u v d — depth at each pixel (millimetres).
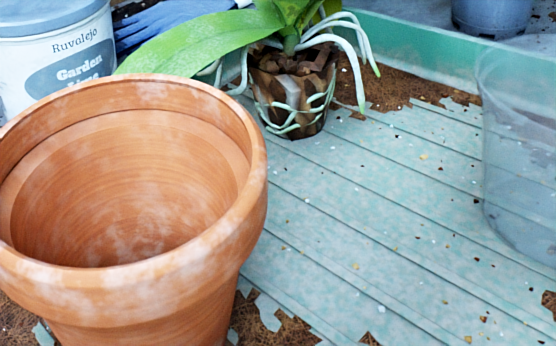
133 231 350
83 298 203
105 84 331
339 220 371
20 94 492
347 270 334
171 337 239
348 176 407
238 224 217
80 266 331
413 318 299
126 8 766
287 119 445
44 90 485
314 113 444
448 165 404
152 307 207
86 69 493
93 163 334
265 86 438
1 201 282
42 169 312
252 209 225
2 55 476
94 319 209
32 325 329
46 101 318
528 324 285
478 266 324
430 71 513
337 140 448
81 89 328
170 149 329
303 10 436
